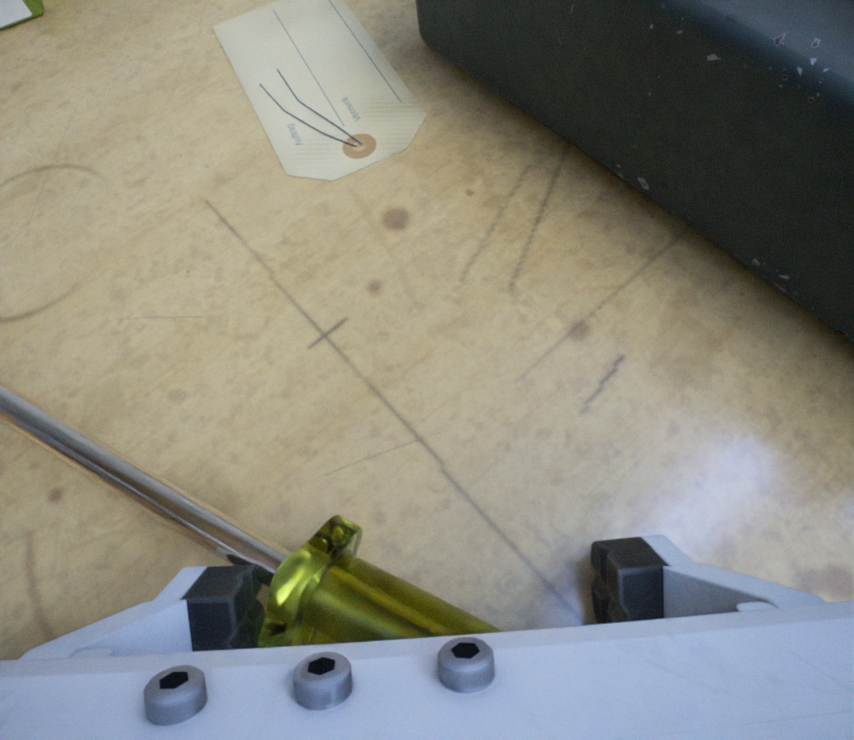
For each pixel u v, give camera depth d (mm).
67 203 190
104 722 56
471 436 144
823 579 123
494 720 54
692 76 124
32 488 148
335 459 144
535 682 59
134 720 56
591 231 167
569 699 56
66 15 237
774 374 144
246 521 139
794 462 134
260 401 153
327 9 220
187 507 122
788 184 123
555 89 160
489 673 59
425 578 130
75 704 59
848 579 122
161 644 96
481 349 154
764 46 109
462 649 61
